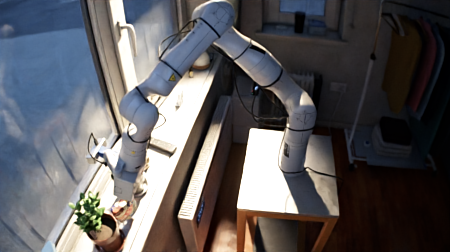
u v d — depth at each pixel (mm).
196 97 1540
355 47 2128
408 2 1753
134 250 881
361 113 2505
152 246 1089
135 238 918
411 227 1760
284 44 2265
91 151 776
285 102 977
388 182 2115
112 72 1068
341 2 2099
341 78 2337
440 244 1592
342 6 2067
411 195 1983
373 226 1824
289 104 948
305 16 2245
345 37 2098
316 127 2686
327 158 1170
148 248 1049
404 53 1634
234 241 1841
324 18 2215
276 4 2236
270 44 2293
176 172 1327
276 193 1050
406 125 2126
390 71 1929
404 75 1671
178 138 1307
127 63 1136
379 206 1949
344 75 2312
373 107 2433
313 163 1154
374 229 1804
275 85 878
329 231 1023
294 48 2268
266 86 869
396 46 1787
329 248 1740
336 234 1816
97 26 922
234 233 1889
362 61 2188
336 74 2325
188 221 1300
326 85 2414
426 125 1786
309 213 972
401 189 2043
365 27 1998
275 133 1304
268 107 2692
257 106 2260
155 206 1021
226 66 2238
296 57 2315
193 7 1765
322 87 2436
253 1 2087
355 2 1883
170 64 686
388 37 1991
